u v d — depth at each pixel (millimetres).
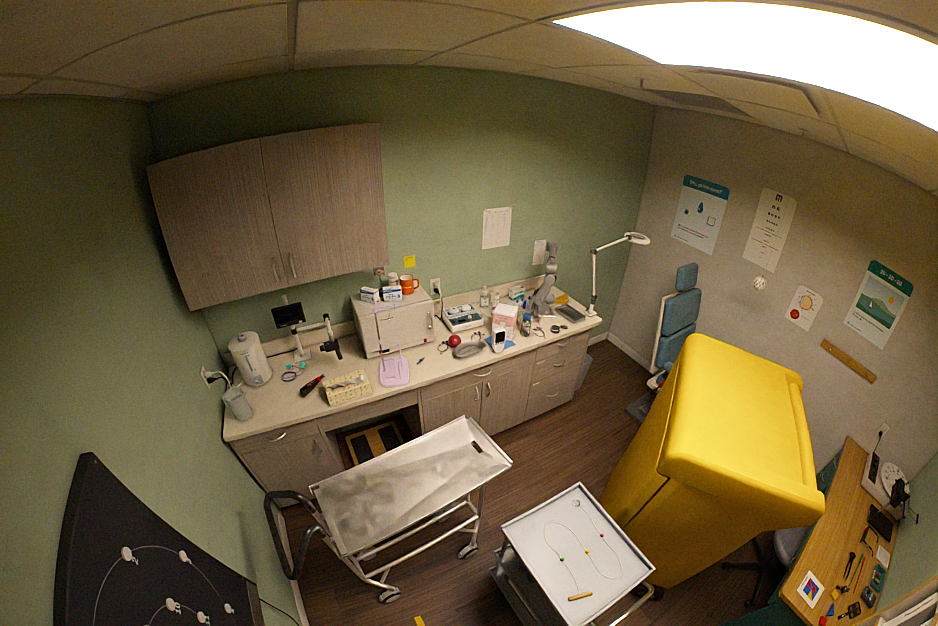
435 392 1858
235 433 1349
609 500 1608
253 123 1238
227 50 651
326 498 1135
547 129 1973
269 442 1488
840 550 752
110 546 345
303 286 1776
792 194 1523
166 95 939
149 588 390
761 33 370
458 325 2075
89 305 571
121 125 720
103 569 287
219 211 1118
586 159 2236
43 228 375
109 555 327
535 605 1112
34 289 346
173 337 1121
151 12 265
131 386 722
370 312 1735
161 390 913
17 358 271
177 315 1205
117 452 553
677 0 378
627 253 3013
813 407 1605
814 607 591
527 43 946
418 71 1463
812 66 384
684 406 1064
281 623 992
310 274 1454
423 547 1516
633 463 1477
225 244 1193
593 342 3469
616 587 910
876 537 683
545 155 2070
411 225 1909
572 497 1258
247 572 989
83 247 555
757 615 820
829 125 767
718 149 1924
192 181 1002
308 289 1800
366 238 1500
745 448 860
